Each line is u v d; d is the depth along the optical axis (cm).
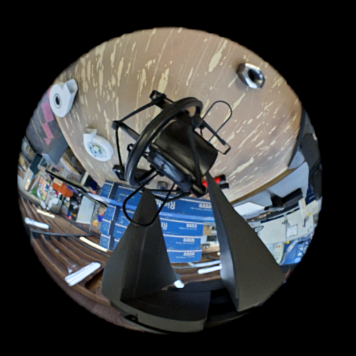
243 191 27.9
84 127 12.4
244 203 35.4
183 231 42.2
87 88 5.5
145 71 5.6
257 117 7.7
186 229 43.0
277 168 14.1
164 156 7.4
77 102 6.9
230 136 12.4
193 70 5.3
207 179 5.4
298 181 12.2
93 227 455.2
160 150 7.2
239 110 8.2
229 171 20.2
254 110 7.0
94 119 11.3
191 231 43.0
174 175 8.2
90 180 198.6
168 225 42.1
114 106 9.8
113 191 32.8
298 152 5.9
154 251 5.6
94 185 206.5
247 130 10.3
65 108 5.4
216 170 20.8
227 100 7.6
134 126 13.4
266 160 13.7
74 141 15.4
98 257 217.9
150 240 5.6
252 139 11.3
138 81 6.9
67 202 424.0
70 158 124.5
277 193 23.3
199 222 46.0
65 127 10.7
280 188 19.6
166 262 6.4
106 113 10.7
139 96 8.9
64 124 9.8
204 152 7.1
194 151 5.2
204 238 347.0
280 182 16.9
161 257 6.0
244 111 8.0
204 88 7.1
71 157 121.3
